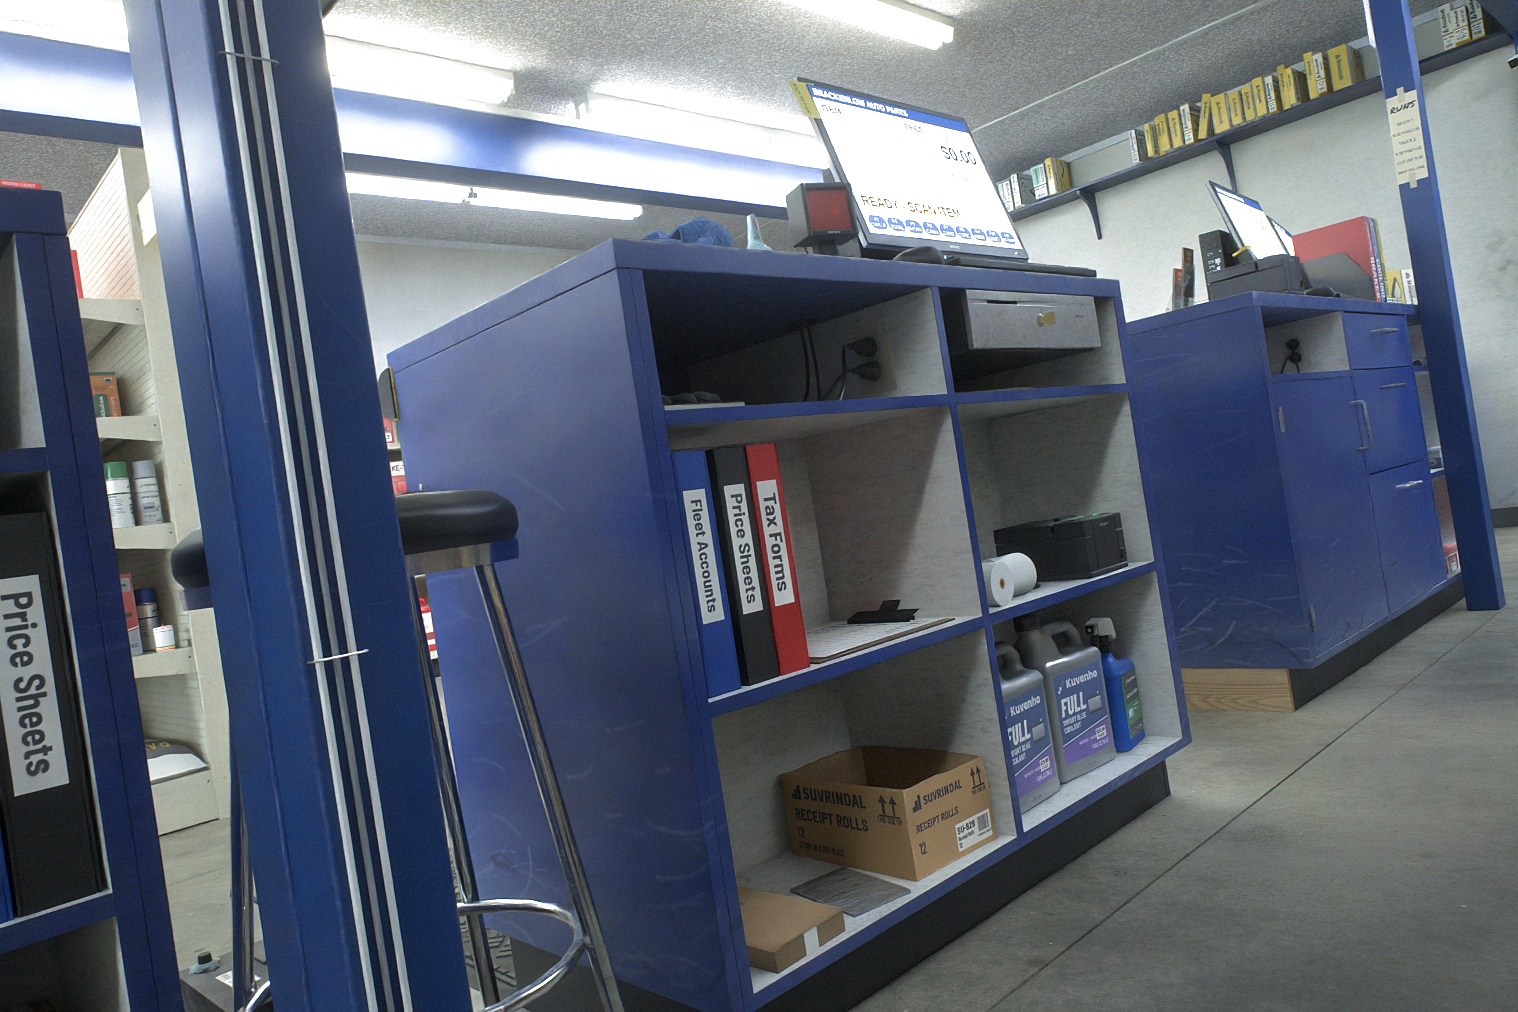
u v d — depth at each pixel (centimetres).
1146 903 156.5
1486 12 504.1
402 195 568.1
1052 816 164.6
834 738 178.5
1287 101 563.1
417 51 431.5
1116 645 204.9
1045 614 215.7
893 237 181.5
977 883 159.4
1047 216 698.8
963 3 465.0
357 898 72.3
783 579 133.0
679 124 533.8
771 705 169.4
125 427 309.0
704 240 147.4
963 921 156.1
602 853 133.2
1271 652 250.3
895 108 200.7
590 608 129.2
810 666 135.0
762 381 187.2
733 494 128.8
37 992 100.4
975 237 199.7
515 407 136.9
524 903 126.9
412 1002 74.7
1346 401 281.5
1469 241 530.4
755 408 130.3
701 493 125.3
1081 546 184.2
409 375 158.1
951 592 161.8
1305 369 294.6
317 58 77.8
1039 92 590.5
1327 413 270.4
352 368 77.0
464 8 403.4
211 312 77.9
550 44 443.4
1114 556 189.7
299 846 76.3
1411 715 231.3
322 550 73.4
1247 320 246.2
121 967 79.4
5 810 75.9
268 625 76.1
